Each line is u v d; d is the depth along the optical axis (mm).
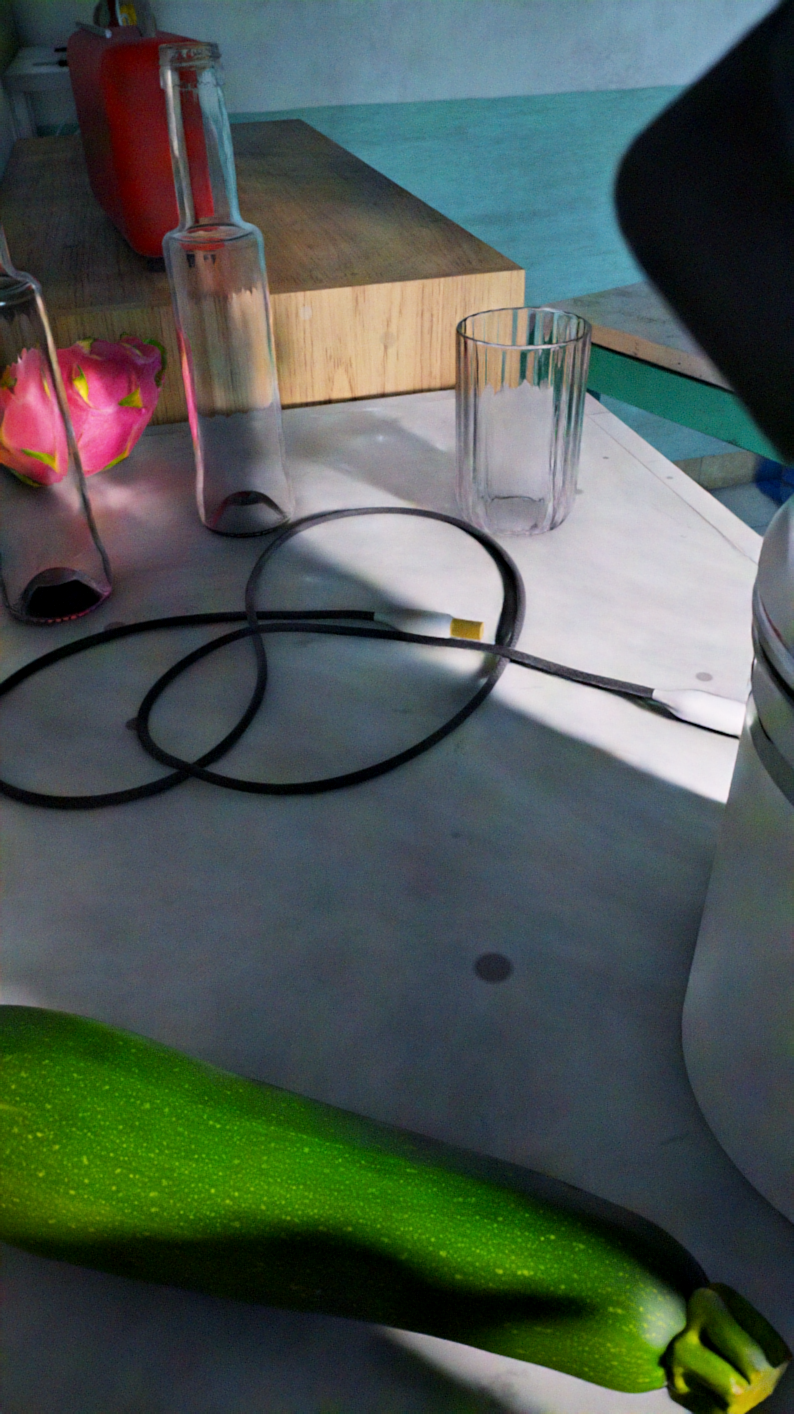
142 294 770
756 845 216
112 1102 223
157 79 739
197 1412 220
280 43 2066
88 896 343
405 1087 281
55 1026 239
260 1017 301
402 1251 211
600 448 632
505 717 415
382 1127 233
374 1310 214
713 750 393
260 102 2116
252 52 2063
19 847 363
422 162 2253
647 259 56
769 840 210
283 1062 289
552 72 2215
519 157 2295
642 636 459
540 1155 264
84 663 458
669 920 326
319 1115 232
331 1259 211
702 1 2205
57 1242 220
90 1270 245
